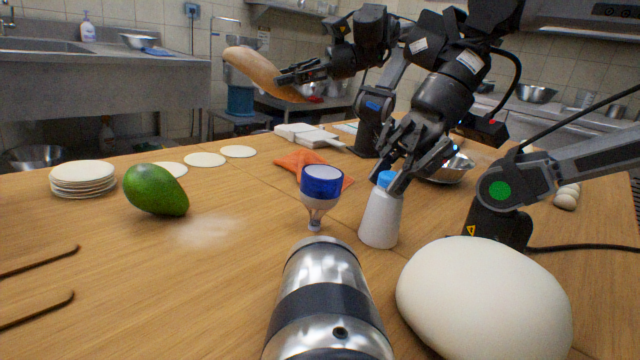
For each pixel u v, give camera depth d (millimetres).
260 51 3207
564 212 742
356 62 705
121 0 2216
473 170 924
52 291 339
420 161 445
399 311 375
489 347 300
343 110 4045
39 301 326
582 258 567
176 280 388
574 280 504
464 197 739
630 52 2391
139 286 372
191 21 2612
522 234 494
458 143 1101
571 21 386
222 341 323
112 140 2235
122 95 1816
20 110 1516
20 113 1520
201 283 389
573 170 415
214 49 2840
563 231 653
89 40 2067
